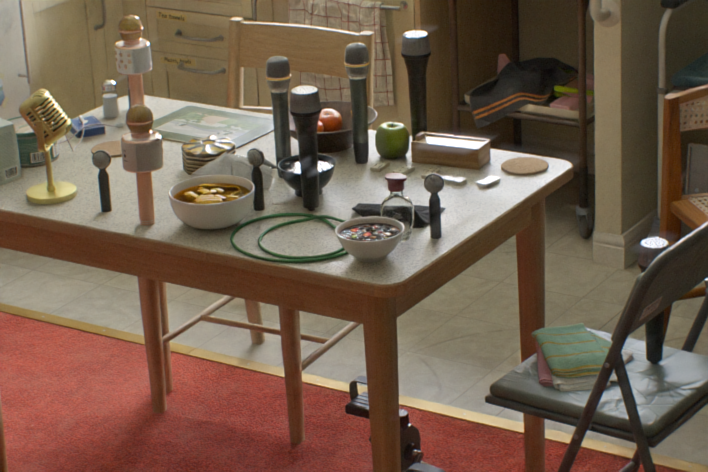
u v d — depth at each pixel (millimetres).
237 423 4884
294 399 4729
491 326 5335
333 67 4914
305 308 3904
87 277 5785
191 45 6321
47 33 6152
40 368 5231
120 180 4312
